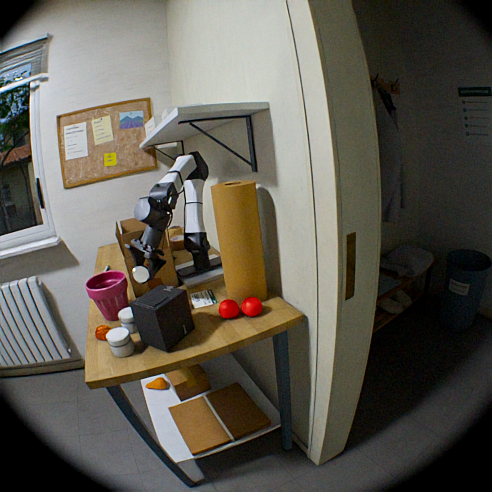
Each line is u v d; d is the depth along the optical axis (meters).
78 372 1.507
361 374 0.725
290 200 0.700
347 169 0.531
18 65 1.081
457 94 1.420
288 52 0.555
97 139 1.442
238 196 0.721
